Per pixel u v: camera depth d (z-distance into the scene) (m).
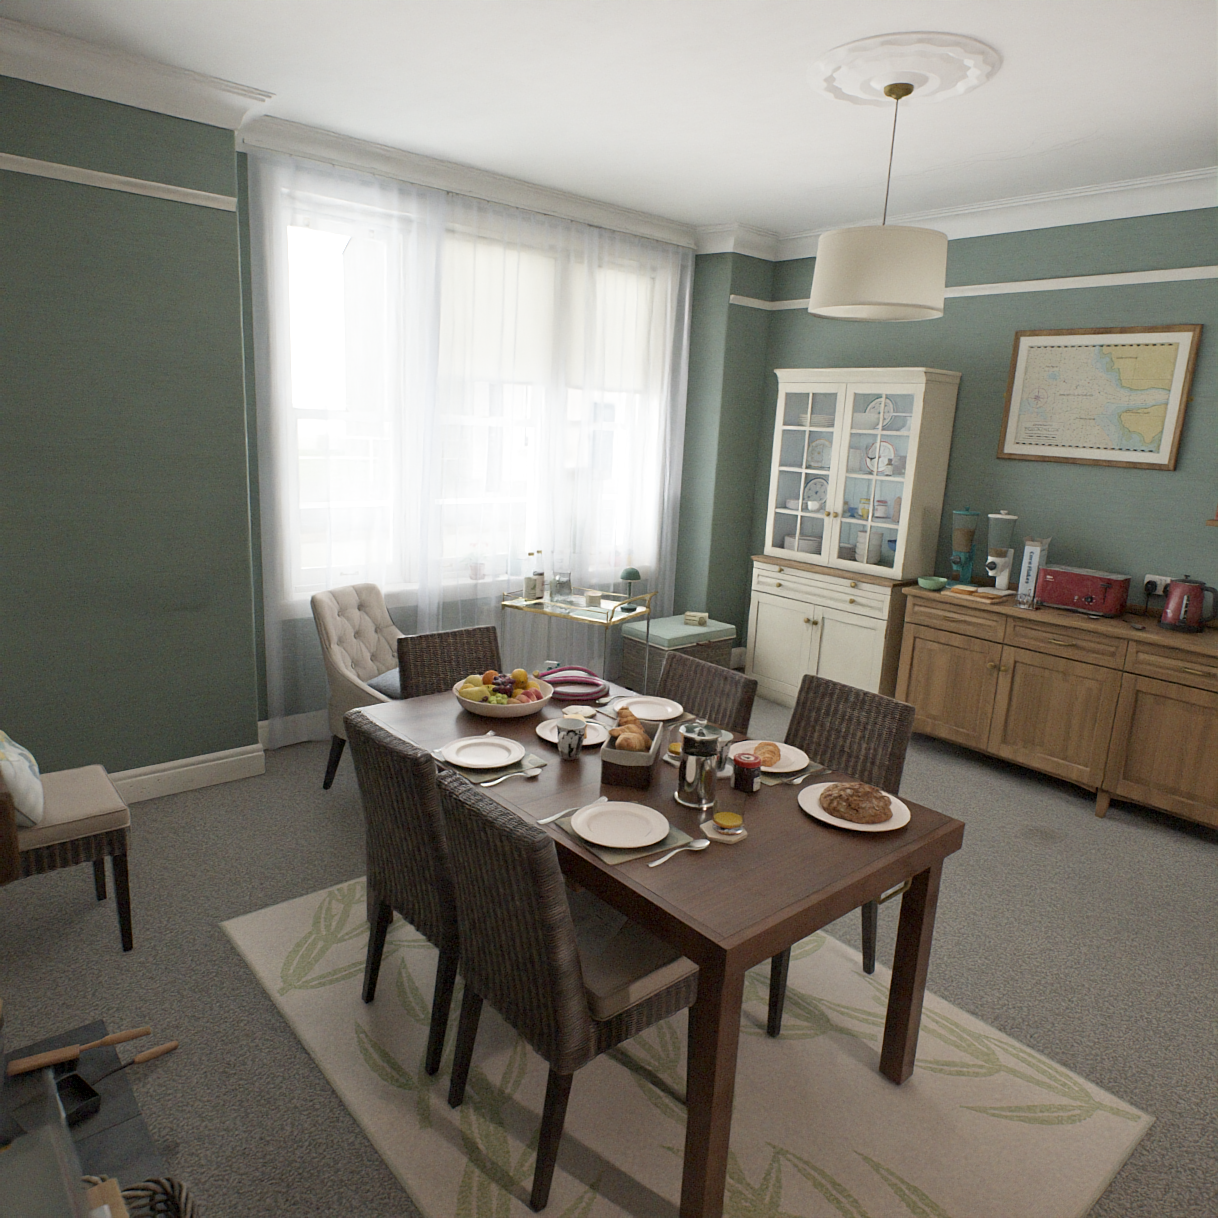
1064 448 4.455
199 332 3.557
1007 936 3.056
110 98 3.202
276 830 3.548
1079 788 4.388
